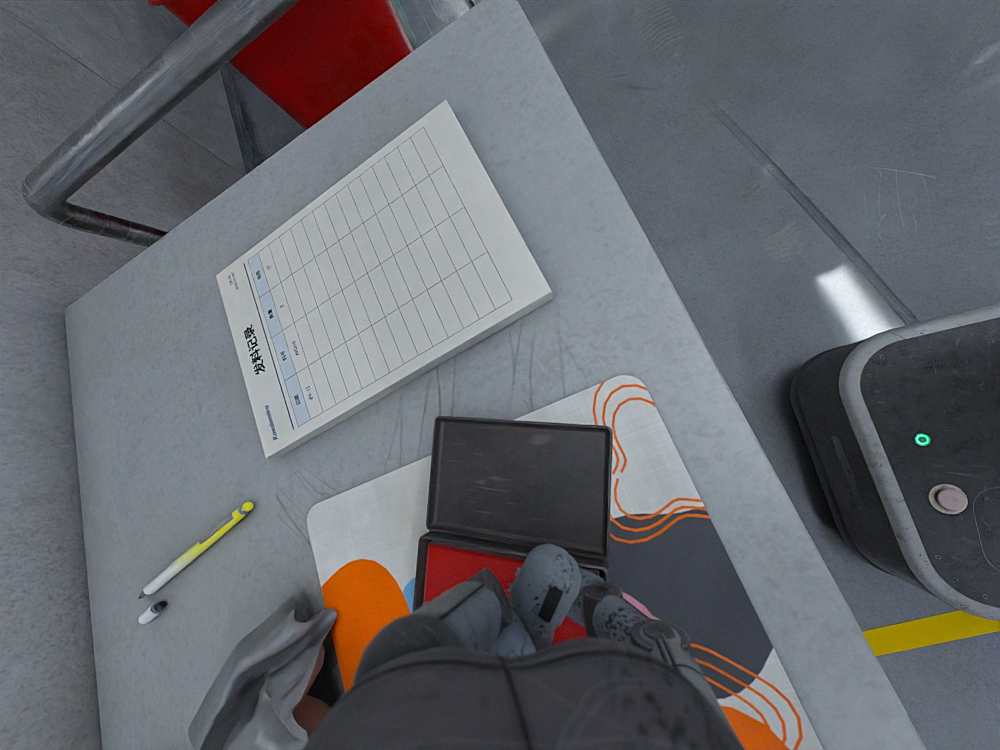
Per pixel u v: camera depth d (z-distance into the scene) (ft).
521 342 0.722
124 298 1.136
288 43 1.186
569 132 0.746
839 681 0.515
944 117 2.702
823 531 2.618
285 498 0.851
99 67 1.767
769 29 3.155
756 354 2.882
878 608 2.477
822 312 2.783
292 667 0.688
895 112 2.799
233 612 0.856
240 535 0.878
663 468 0.612
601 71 3.585
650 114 3.382
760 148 3.059
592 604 0.446
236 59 1.177
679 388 0.625
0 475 0.974
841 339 2.726
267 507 0.864
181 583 0.917
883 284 2.688
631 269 0.674
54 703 0.904
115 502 1.031
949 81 2.720
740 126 3.129
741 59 3.195
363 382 0.777
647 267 0.666
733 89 3.184
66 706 0.919
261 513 0.867
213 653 0.859
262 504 0.869
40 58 1.525
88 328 1.175
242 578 0.860
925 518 1.845
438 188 0.780
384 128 0.899
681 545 0.590
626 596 0.605
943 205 2.639
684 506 0.595
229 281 0.943
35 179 0.996
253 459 0.895
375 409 0.806
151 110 0.933
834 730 0.510
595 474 0.633
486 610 0.291
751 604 0.552
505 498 0.676
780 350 2.836
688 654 0.331
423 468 0.746
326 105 1.407
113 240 1.492
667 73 3.381
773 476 0.569
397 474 0.763
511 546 0.640
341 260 0.837
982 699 2.276
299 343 0.845
